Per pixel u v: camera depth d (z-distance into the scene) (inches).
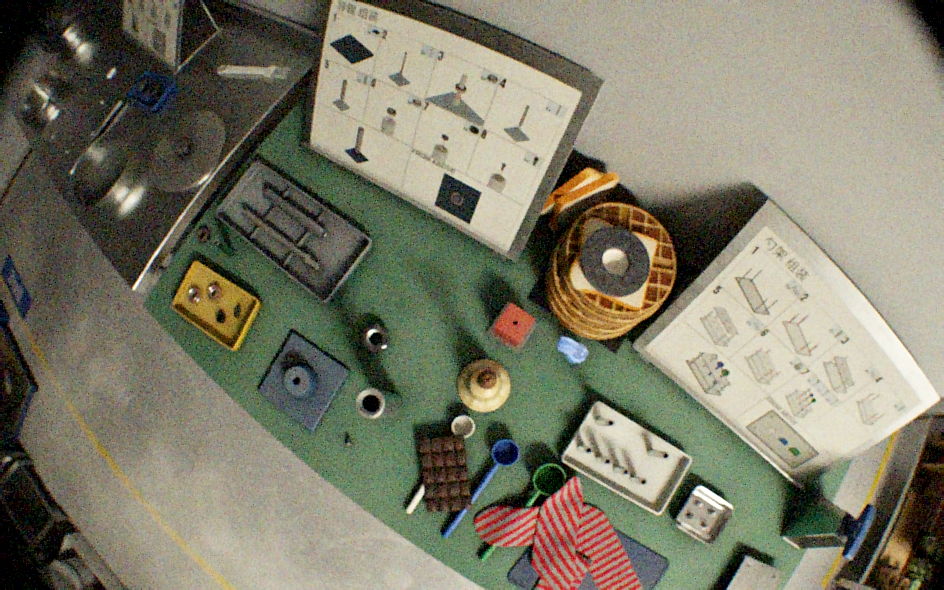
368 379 29.80
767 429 27.65
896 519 50.60
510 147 26.25
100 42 37.63
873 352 20.51
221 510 58.05
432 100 26.33
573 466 28.17
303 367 28.68
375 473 28.63
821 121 15.01
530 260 31.51
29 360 61.01
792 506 28.23
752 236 22.00
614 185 29.02
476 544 27.83
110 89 35.78
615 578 27.15
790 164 18.42
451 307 30.80
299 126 33.41
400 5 22.97
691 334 27.37
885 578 45.23
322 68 27.81
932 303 16.60
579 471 28.87
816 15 11.09
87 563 50.11
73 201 33.07
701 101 19.28
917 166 12.35
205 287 30.66
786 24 12.45
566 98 22.96
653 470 28.78
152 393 61.07
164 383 61.46
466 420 29.29
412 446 29.03
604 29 19.11
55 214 67.05
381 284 31.02
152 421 60.21
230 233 31.61
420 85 25.98
